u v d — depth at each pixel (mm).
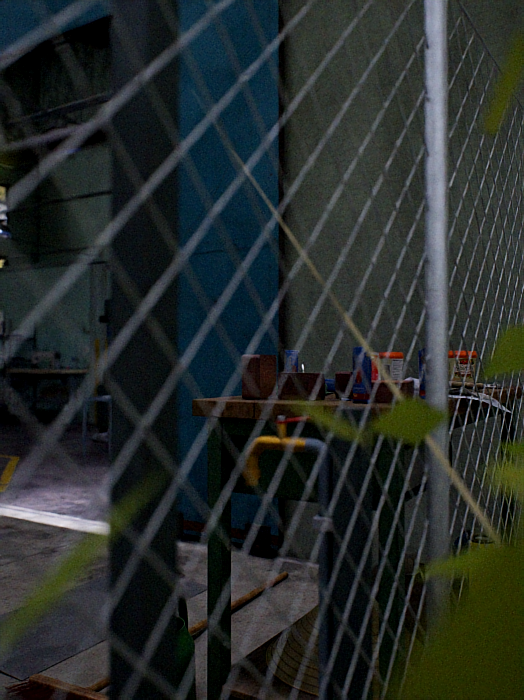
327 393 1652
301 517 2998
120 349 563
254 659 1587
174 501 577
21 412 350
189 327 3251
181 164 3290
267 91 3026
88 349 9351
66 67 19275
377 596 1864
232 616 2326
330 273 2935
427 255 941
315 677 1445
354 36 2887
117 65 569
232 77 3131
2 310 10425
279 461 1435
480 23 2600
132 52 425
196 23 3250
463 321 2621
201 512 3198
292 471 1417
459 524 2620
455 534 2628
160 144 564
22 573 2792
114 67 571
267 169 3021
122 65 566
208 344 3188
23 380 9647
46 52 19748
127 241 560
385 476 1259
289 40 3062
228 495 1485
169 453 571
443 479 928
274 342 2987
